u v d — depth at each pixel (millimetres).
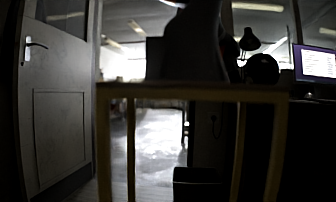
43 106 1224
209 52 570
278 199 1395
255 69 963
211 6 568
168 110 11403
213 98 481
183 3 648
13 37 1138
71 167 1553
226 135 1606
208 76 553
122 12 5811
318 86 1277
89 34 1736
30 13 1016
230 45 1180
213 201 1069
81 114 1695
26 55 1036
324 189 570
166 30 618
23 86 1042
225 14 1513
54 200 1319
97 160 533
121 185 1798
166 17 6226
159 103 13639
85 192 1624
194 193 1076
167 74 583
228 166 1382
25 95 1063
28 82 1079
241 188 947
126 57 13606
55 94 1340
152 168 2262
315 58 1205
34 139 1147
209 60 565
